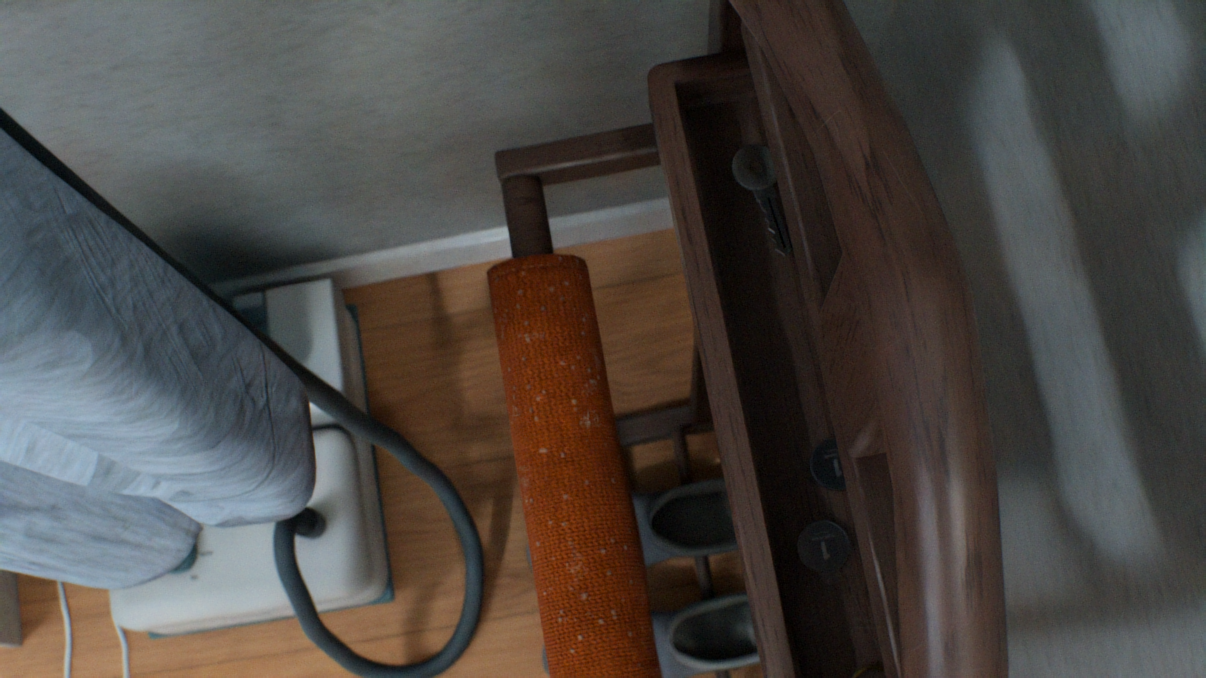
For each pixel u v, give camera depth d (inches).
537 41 42.20
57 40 36.32
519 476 25.26
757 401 21.97
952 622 13.92
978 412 14.05
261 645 56.70
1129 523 30.30
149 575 26.50
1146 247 26.57
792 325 22.29
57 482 20.44
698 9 41.92
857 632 20.84
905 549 14.27
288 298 54.75
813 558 21.13
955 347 14.00
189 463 19.76
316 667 56.31
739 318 22.38
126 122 42.10
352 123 45.54
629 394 58.79
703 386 49.41
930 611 14.02
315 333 54.25
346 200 52.10
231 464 20.88
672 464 57.82
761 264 22.62
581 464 24.88
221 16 37.05
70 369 15.00
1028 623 40.59
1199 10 21.97
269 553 51.26
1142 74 25.03
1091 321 30.68
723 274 22.61
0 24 34.80
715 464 57.70
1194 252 24.26
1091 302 30.45
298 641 56.66
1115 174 27.50
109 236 17.44
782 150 20.15
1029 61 31.48
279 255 56.59
